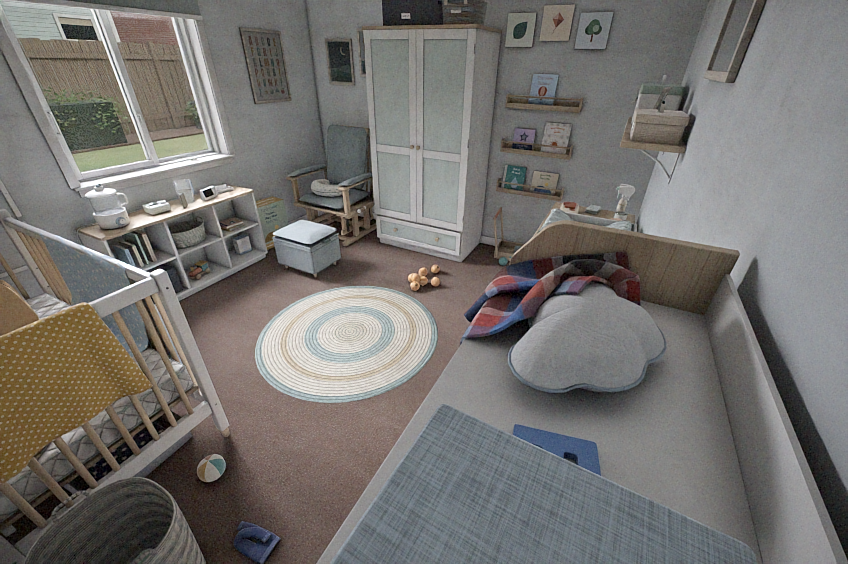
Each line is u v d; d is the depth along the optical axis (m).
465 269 3.379
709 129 0.950
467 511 0.195
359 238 3.901
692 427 0.366
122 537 1.327
